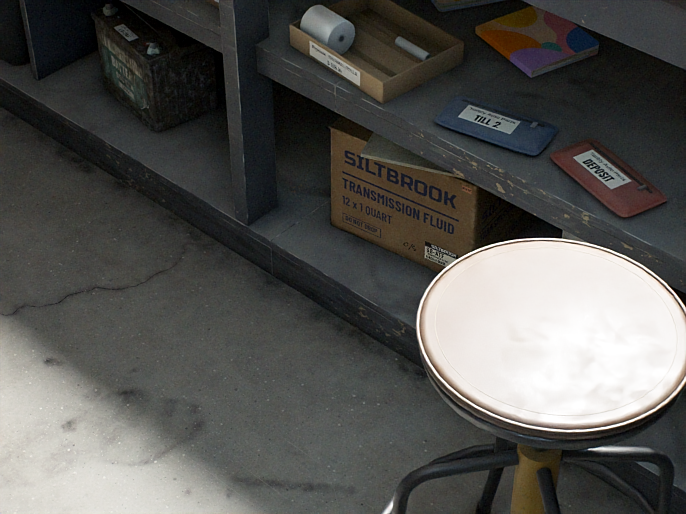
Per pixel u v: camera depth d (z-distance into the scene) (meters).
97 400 2.591
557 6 1.963
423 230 2.667
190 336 2.719
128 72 3.066
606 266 1.800
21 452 2.495
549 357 1.672
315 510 2.389
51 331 2.734
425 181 2.591
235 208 2.822
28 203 3.043
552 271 1.793
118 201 3.046
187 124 3.101
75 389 2.613
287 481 2.438
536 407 1.613
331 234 2.804
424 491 2.418
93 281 2.845
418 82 2.470
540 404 1.616
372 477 2.443
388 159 2.574
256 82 2.637
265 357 2.673
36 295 2.815
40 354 2.685
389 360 2.664
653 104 2.425
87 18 3.269
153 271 2.867
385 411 2.563
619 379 1.645
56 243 2.939
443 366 1.666
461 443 2.502
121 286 2.833
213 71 3.075
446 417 2.550
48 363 2.666
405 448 2.494
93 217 3.004
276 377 2.632
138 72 3.018
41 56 3.212
